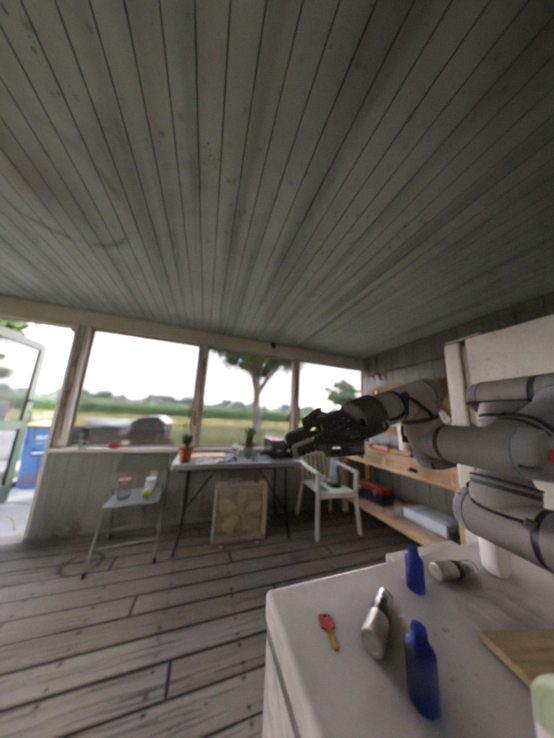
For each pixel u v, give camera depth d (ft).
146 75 2.015
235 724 2.429
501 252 3.815
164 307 6.466
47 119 2.361
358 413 1.062
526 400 1.143
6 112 2.321
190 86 2.068
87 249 4.265
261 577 4.677
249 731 2.381
